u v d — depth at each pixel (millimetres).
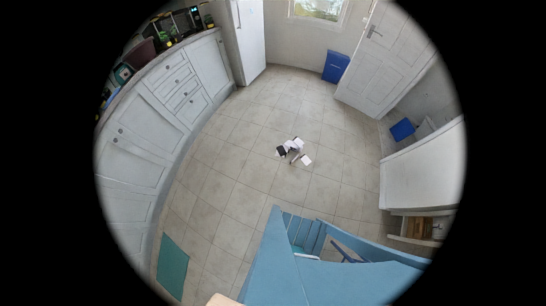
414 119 1353
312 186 894
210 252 614
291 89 1442
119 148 264
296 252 435
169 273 399
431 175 338
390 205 656
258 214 791
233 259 612
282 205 827
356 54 747
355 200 832
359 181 907
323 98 1387
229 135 1092
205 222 726
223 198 829
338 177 927
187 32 441
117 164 254
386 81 780
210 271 529
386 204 707
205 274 504
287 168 959
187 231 665
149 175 538
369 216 756
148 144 495
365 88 1013
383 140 1131
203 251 608
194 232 673
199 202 795
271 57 1770
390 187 735
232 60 1040
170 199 768
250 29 838
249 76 1339
